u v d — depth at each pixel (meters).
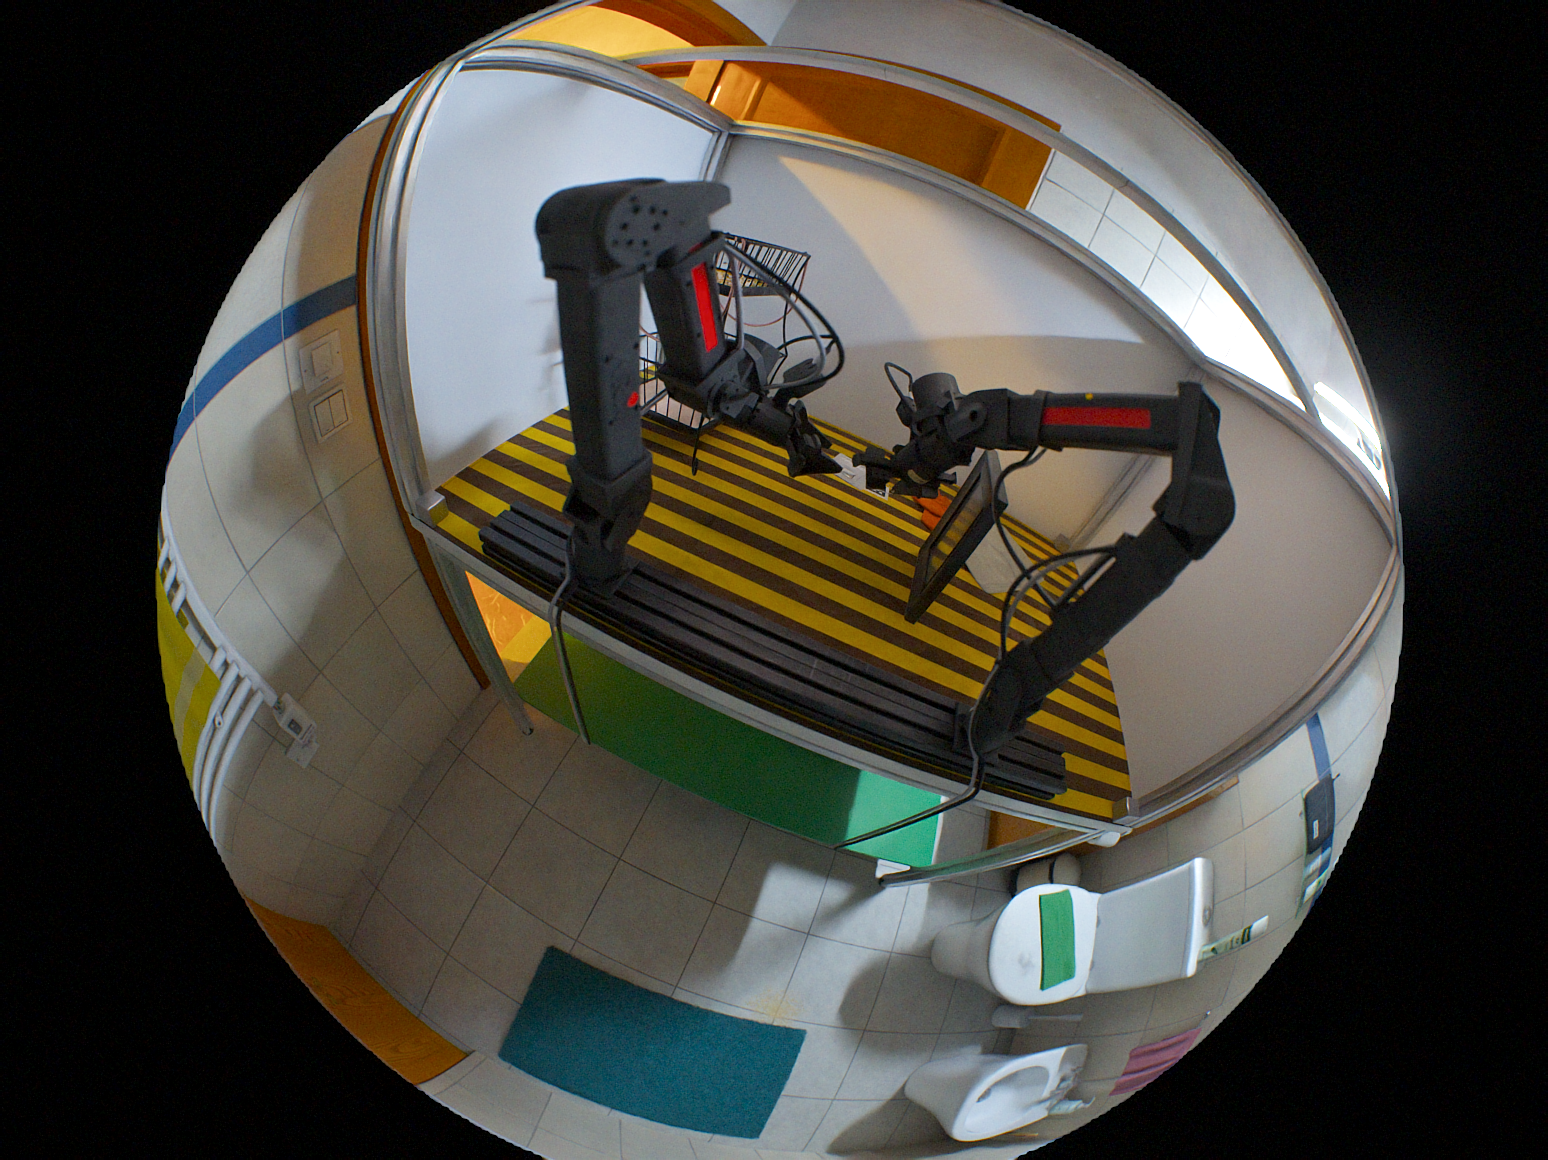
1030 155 0.469
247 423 0.171
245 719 0.206
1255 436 0.387
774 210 0.697
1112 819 0.456
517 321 0.498
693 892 0.949
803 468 0.555
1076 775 0.502
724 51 0.196
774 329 0.908
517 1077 0.302
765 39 0.418
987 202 0.526
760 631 0.485
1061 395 0.301
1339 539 0.172
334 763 0.500
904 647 0.582
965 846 1.242
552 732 1.137
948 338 0.799
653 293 0.288
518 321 0.500
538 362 0.606
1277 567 0.323
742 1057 0.589
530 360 0.583
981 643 0.639
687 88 0.565
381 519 0.550
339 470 0.406
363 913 0.453
